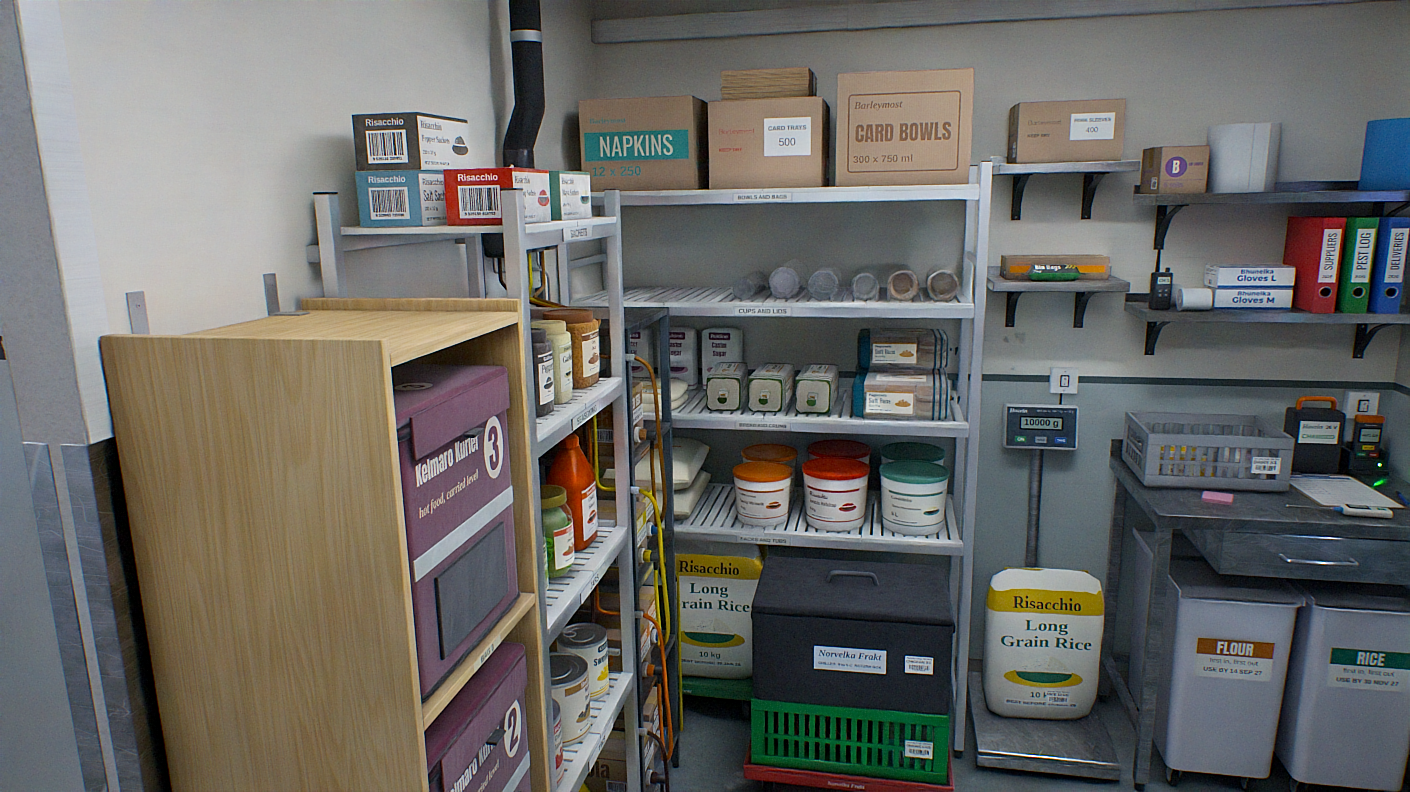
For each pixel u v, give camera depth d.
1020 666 2.973
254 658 1.270
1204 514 2.574
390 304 1.588
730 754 3.018
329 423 1.166
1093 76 2.929
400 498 1.180
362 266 1.833
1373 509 2.525
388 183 1.657
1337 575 2.522
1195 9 2.797
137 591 1.296
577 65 3.054
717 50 3.149
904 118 2.629
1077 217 3.027
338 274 1.657
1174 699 2.707
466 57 2.257
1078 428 3.169
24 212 1.151
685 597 3.137
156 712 1.336
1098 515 3.218
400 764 1.257
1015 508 3.272
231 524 1.230
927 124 2.621
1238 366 3.022
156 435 1.224
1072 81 2.944
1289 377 2.998
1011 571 2.962
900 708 2.585
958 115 2.600
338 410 1.159
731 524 3.022
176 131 1.347
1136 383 3.099
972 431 2.739
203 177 1.402
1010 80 2.981
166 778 1.358
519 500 1.618
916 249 3.153
